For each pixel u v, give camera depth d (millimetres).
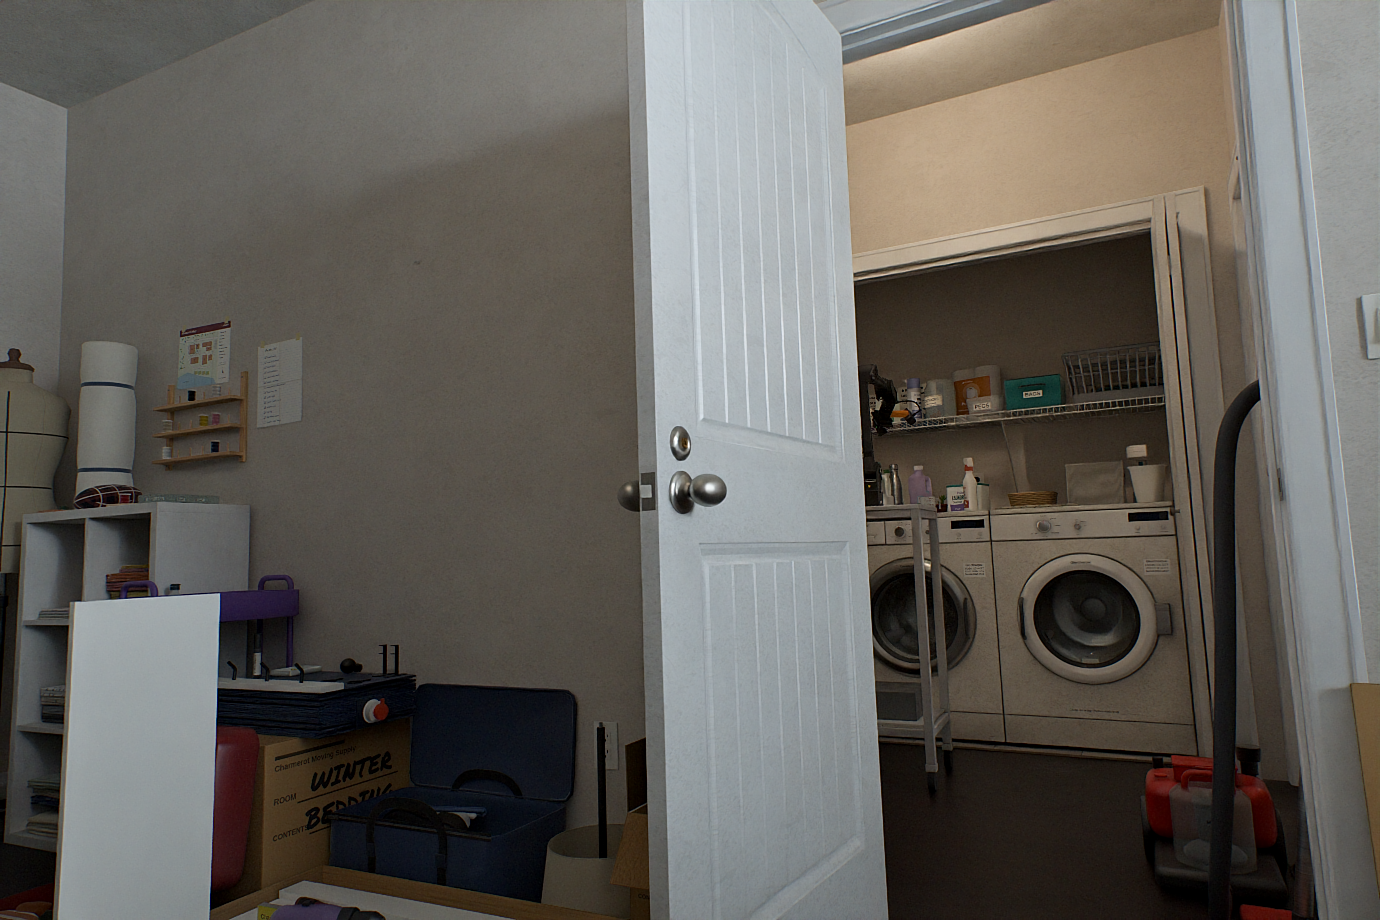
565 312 2399
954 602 3747
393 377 2679
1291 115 1647
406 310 2675
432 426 2591
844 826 1735
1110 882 2176
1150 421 4195
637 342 1314
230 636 2810
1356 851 1522
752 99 1658
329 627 2720
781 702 1555
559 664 2318
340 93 2885
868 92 3676
